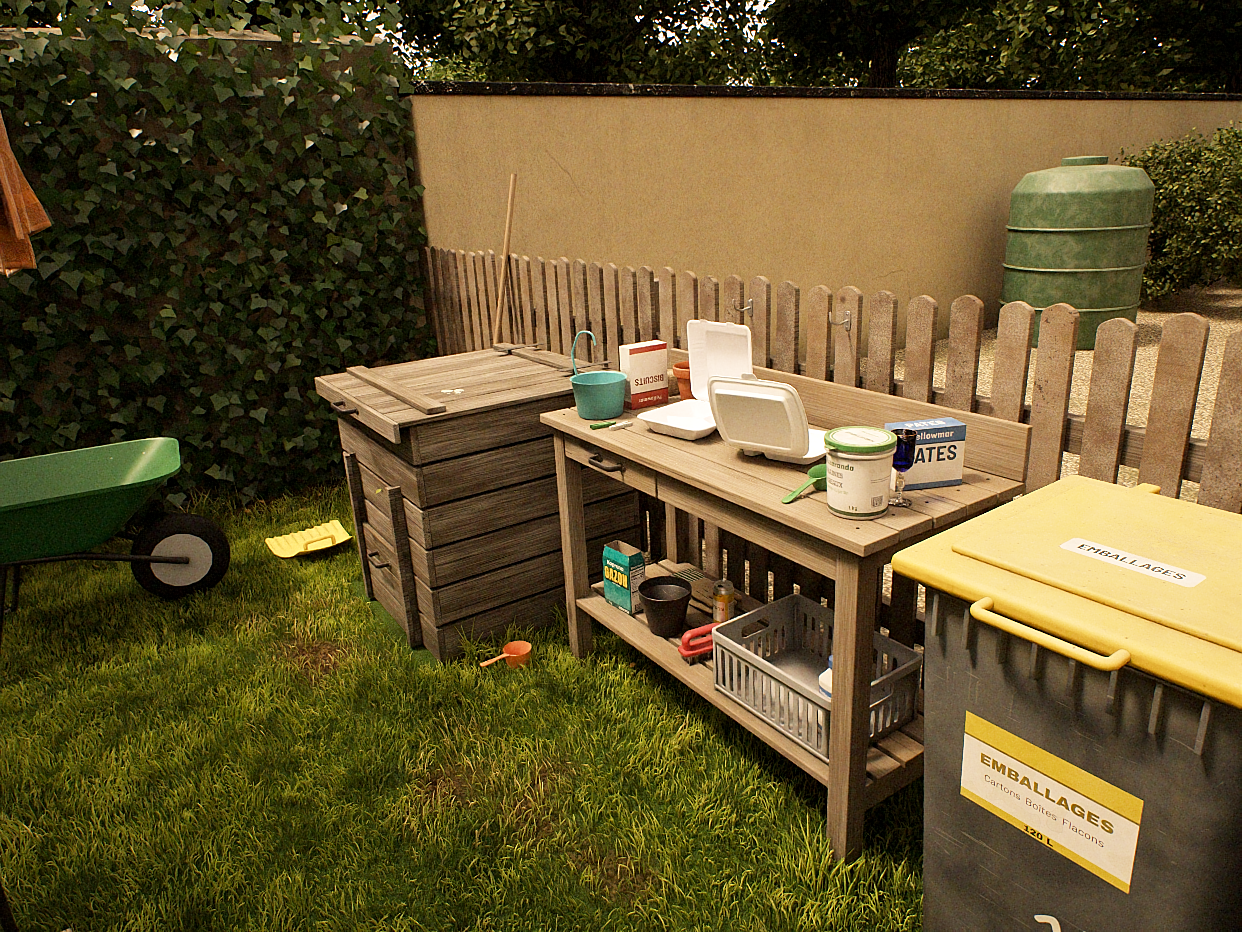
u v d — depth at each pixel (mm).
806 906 1727
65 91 3393
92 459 3219
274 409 4314
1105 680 1032
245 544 3695
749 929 1703
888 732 1892
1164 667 943
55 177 3491
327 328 4160
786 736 1902
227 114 3729
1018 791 1182
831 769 1741
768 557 2681
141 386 3960
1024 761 1160
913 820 1963
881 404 2003
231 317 3973
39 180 3552
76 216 3484
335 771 2204
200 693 2572
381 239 4303
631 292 2964
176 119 3611
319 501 4131
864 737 1698
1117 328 1624
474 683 2565
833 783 1745
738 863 1867
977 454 1814
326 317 4364
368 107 4233
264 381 4073
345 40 4157
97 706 2548
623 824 1960
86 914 1817
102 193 3593
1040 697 1113
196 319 3908
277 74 3964
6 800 2182
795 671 2146
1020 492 1744
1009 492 1721
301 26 3816
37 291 3537
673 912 1752
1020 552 1179
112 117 3585
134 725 2430
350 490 3009
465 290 4154
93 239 3589
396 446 2570
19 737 2371
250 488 4176
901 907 1720
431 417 2441
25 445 3715
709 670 2179
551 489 2755
